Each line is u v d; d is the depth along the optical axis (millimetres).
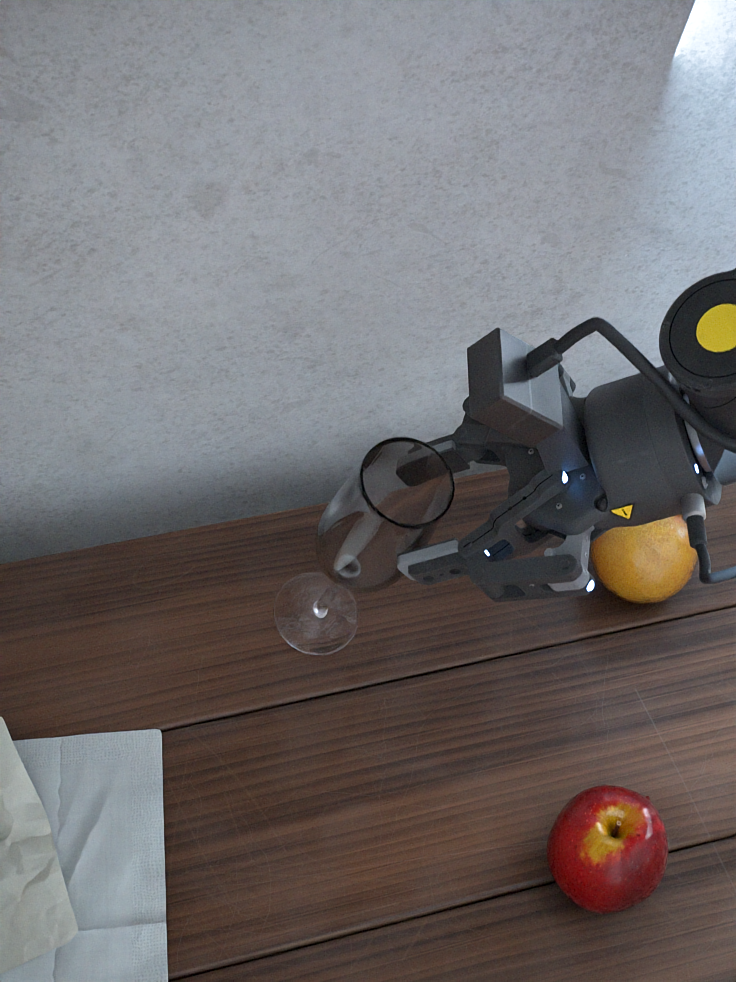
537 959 809
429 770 885
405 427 1114
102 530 1110
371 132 869
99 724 896
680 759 899
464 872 842
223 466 1089
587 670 940
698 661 949
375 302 991
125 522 1111
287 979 795
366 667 933
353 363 1036
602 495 666
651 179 970
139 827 850
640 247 1023
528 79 871
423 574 706
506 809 870
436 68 844
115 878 828
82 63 774
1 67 762
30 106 787
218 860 840
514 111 888
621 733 910
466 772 886
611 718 917
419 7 807
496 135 899
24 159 814
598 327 600
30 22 746
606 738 907
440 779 882
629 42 870
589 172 948
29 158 814
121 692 912
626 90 900
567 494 675
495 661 942
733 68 911
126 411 1008
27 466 1026
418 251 963
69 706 904
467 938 815
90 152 822
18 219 846
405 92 852
